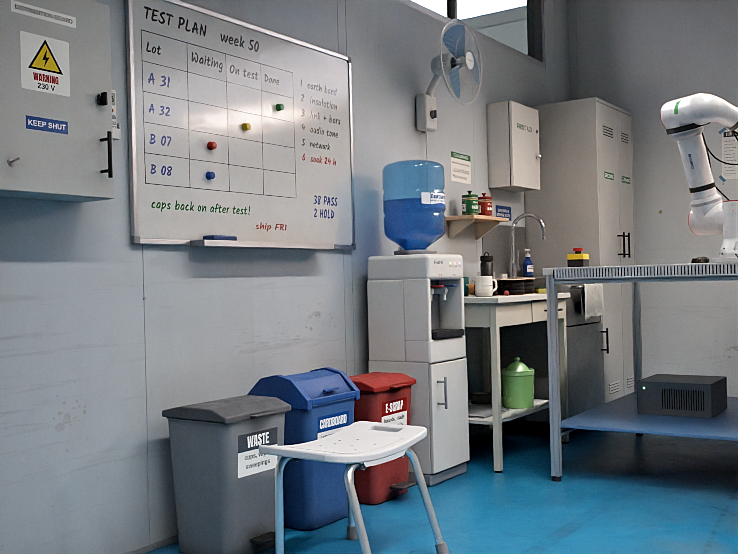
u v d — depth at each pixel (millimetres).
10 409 2394
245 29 3186
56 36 2370
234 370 3121
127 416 2724
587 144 4947
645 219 5536
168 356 2867
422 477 2687
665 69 5452
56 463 2510
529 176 4879
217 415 2611
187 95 2943
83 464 2586
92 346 2621
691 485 3465
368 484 3279
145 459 2779
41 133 2325
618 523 2961
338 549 2752
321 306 3546
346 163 3685
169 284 2877
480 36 4764
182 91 2924
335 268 3629
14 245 2415
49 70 2349
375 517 3113
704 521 2959
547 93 5496
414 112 4172
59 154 2370
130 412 2734
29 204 2456
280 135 3336
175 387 2890
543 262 5109
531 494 3386
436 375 3572
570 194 5008
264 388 3024
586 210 4955
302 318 3444
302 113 3449
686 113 3248
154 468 2809
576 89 5784
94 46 2472
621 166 5254
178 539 2761
